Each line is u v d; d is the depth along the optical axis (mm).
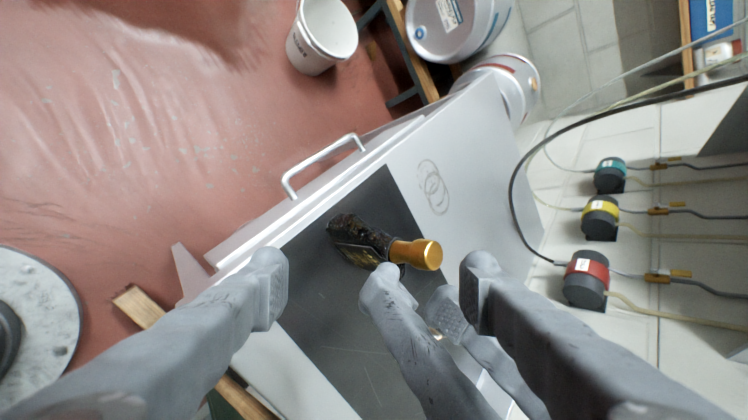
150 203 887
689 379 387
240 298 92
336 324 306
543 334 68
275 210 377
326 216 306
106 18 844
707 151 723
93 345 785
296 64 1229
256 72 1138
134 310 765
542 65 1422
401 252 227
